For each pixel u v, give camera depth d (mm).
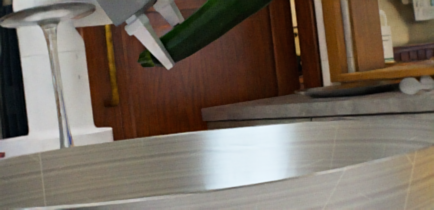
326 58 3469
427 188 293
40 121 1152
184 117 3197
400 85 2495
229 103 3335
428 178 292
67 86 1150
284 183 254
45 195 443
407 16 6694
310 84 3525
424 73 3028
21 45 1162
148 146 464
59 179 448
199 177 459
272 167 449
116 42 3033
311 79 3518
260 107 2834
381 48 3453
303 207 258
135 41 3075
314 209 260
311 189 258
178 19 1148
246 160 455
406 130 394
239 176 455
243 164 455
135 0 1074
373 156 413
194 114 3227
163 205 247
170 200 247
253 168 453
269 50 3488
